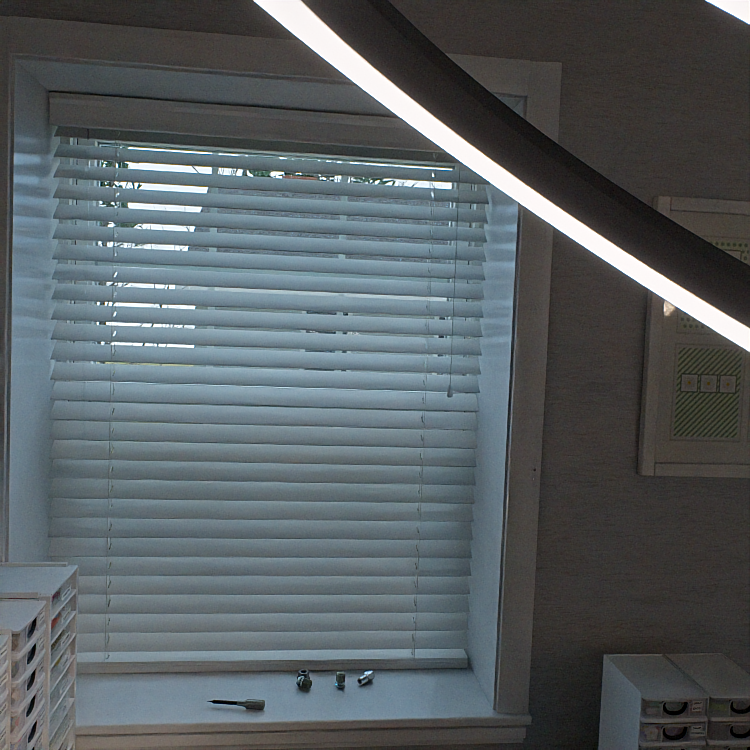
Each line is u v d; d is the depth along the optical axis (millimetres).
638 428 1500
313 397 1633
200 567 1622
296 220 1616
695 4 1462
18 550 1423
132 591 1599
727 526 1535
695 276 406
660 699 1241
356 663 1655
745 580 1547
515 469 1463
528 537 1470
